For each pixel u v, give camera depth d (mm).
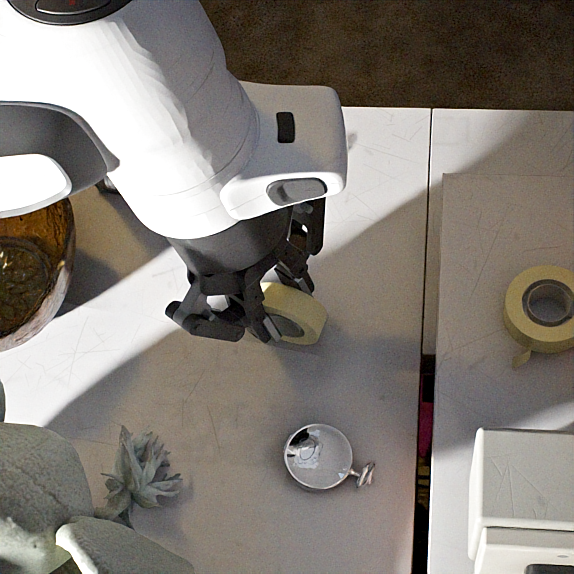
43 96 539
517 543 595
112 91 532
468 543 676
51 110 542
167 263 872
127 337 846
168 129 560
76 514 622
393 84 1965
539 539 595
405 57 1989
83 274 874
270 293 792
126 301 860
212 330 734
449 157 891
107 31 507
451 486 702
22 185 571
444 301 759
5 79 534
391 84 1966
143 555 624
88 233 890
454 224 784
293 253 748
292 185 621
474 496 621
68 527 600
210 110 573
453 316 753
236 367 827
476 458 618
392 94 1956
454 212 789
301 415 806
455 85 1952
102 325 853
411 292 842
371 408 804
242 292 736
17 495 603
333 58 2002
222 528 774
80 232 891
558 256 766
